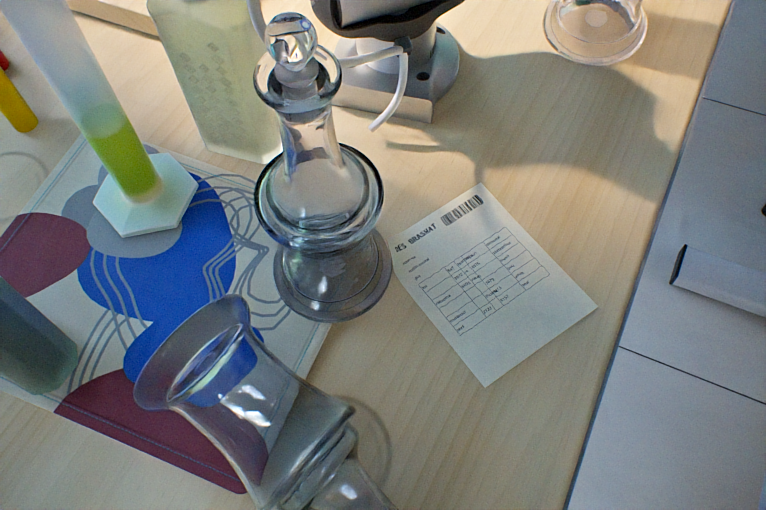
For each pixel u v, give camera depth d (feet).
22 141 1.936
